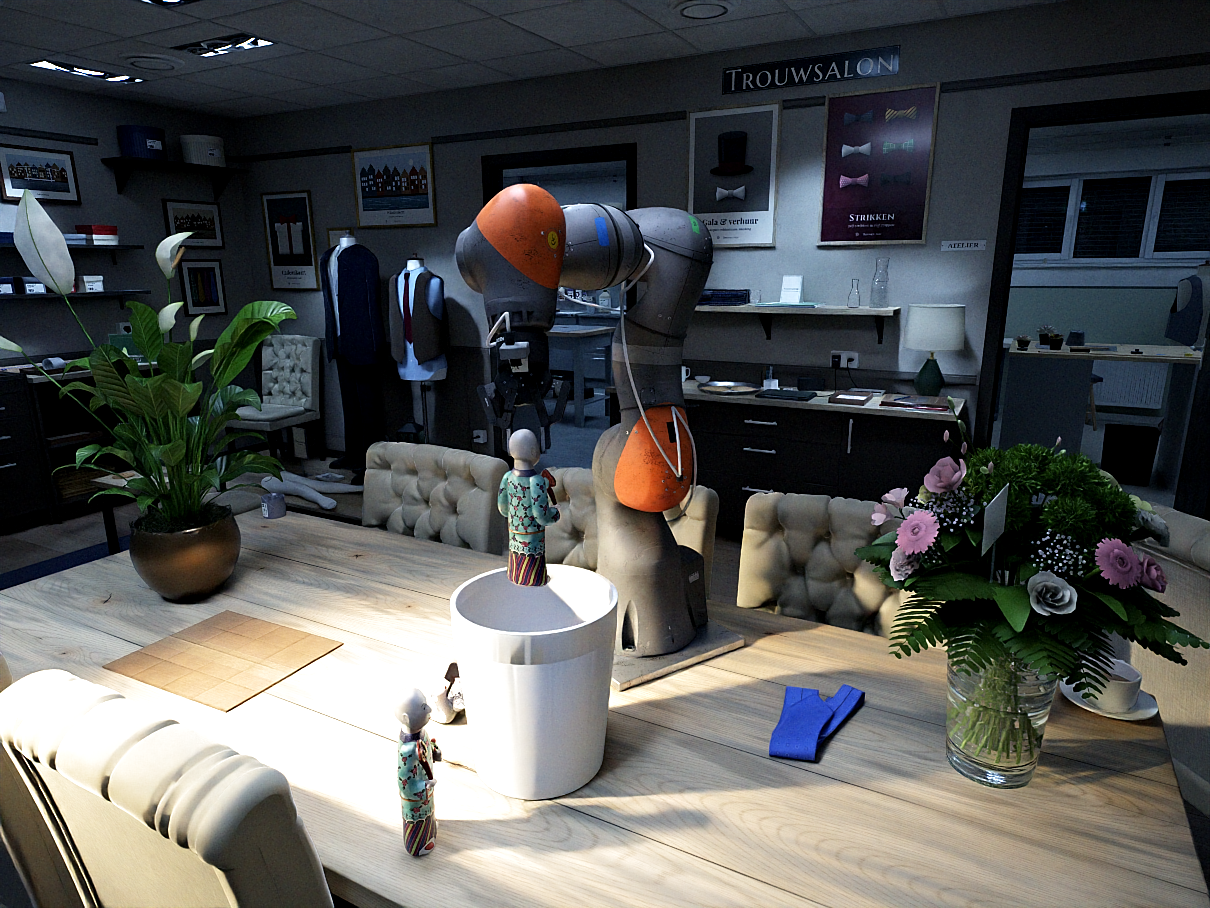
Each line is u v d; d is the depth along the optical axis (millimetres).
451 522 2275
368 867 1006
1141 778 1170
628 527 1524
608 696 1165
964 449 1016
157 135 5188
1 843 1272
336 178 5587
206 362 5978
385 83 4800
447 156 5083
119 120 5239
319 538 2205
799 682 1436
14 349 1654
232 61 4272
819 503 1786
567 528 2068
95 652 1569
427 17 3516
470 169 5020
